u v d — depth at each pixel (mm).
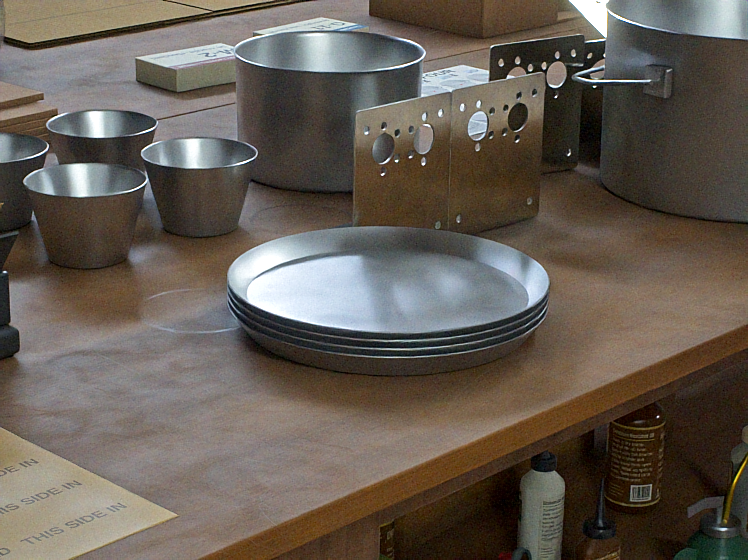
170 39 2145
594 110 1723
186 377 1201
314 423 1137
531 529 2209
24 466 1072
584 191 1606
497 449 1135
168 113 1830
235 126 1788
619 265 1424
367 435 1122
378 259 1358
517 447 1149
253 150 1489
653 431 2329
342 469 1076
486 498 2369
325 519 1036
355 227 1385
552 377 1212
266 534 1004
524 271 1321
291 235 1364
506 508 2376
